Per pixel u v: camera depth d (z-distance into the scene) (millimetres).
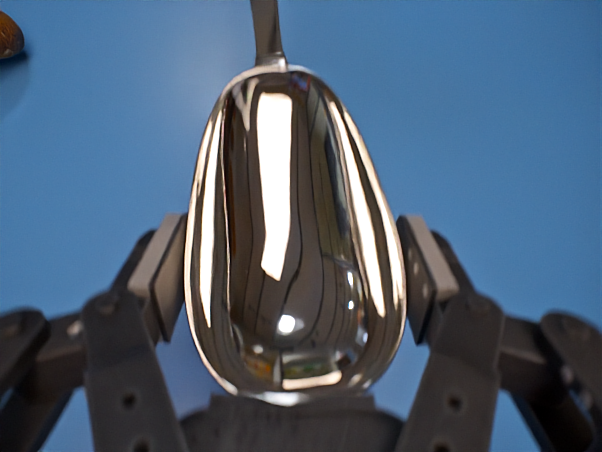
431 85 349
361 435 64
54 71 300
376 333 118
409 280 113
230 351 118
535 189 328
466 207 313
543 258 308
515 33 384
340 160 137
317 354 121
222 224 134
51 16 316
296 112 142
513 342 86
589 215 327
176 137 297
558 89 368
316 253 141
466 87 354
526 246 310
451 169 323
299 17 353
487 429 59
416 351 271
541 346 83
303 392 110
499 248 306
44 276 252
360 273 131
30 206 265
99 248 263
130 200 276
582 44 392
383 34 360
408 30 366
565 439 82
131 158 287
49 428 86
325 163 141
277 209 144
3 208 262
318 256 140
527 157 338
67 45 309
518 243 309
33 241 258
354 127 129
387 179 312
